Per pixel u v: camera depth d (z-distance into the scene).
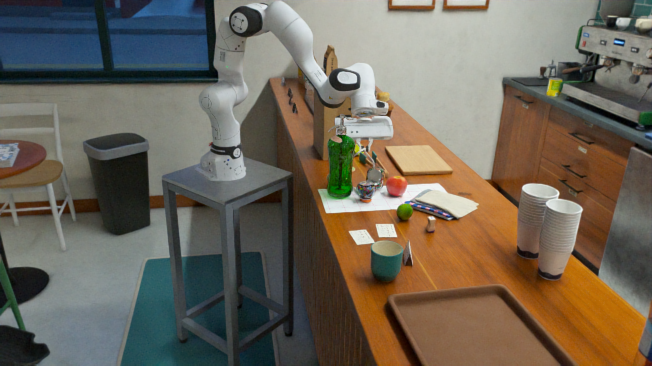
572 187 3.263
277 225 3.692
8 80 3.402
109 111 3.581
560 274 1.435
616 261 2.863
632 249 2.746
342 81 1.881
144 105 3.604
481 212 1.813
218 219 3.757
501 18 3.789
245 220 3.751
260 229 3.634
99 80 3.478
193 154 3.791
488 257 1.543
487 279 1.438
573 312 1.315
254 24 1.888
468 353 1.165
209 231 3.594
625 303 1.356
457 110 4.004
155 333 2.626
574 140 3.230
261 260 3.262
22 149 2.802
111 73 3.572
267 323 2.491
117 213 3.446
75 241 3.439
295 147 2.383
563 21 3.876
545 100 3.442
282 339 2.608
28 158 2.687
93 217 3.748
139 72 3.598
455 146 4.117
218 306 2.832
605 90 3.169
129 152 3.341
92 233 3.539
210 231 3.594
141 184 3.491
